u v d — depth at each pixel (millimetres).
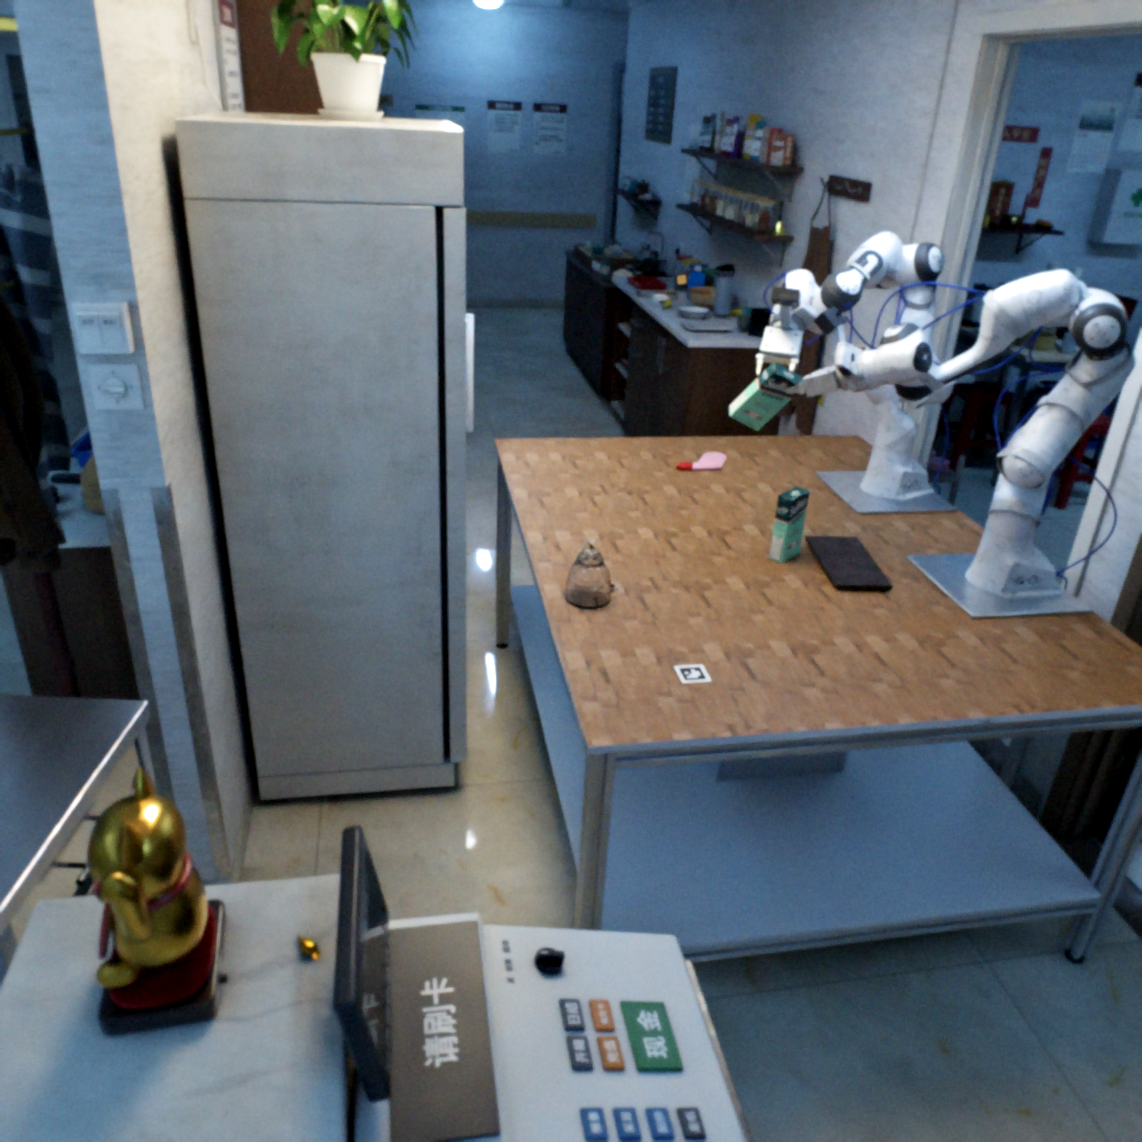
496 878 2407
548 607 2097
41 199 1869
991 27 2751
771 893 2095
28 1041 808
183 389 1962
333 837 2507
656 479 2839
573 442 3103
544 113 8108
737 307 4906
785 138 4026
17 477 1775
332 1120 762
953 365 2116
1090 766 2525
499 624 3355
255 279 1970
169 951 809
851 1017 2085
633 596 2164
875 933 2057
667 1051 950
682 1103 906
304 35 1992
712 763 2456
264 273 1968
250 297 1985
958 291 3149
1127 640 2096
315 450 2160
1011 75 2857
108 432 1727
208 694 2102
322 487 2204
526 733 2961
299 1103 773
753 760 2422
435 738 2587
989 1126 1868
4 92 7325
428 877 2397
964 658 1990
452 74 7849
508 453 2977
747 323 4365
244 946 912
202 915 843
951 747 2615
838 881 2137
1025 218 5638
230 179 1876
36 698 1501
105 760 1376
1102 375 1984
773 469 2971
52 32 1436
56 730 1431
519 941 1033
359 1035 748
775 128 4113
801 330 2391
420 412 2165
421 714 2543
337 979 754
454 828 2562
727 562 2350
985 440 5296
